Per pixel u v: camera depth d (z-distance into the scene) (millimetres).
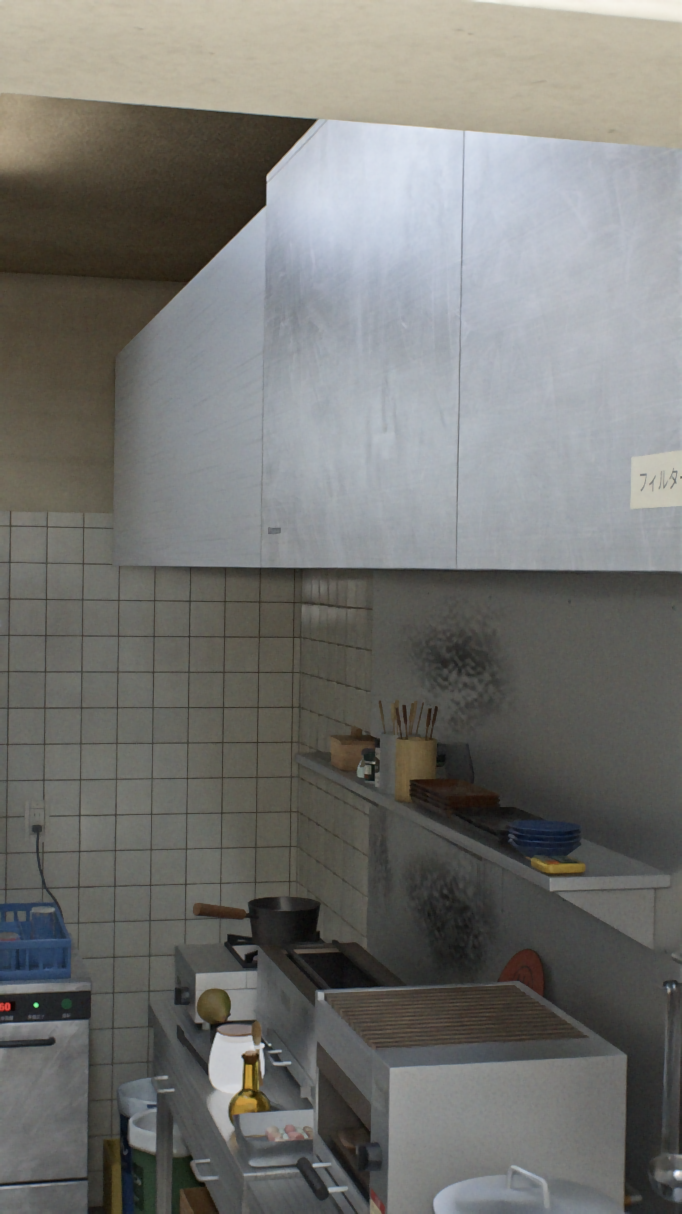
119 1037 4970
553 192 1306
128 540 3815
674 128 584
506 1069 2531
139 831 4969
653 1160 2464
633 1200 2633
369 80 533
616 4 465
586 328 1239
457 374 1531
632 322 1161
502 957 3316
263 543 2359
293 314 2190
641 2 466
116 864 4955
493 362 1436
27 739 4884
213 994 3822
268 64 517
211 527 2771
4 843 4876
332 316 1987
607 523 1198
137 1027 4984
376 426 1794
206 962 3985
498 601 3362
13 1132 4310
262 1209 2820
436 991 2959
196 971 3894
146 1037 4989
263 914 4007
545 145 1324
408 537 1675
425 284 1629
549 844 2660
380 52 504
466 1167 2520
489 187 1451
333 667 4674
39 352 4866
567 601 3010
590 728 2902
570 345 1269
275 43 497
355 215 1889
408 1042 2627
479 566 1466
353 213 1898
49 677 4895
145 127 3220
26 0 463
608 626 2833
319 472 2041
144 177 3633
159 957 4992
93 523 4915
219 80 535
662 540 1110
